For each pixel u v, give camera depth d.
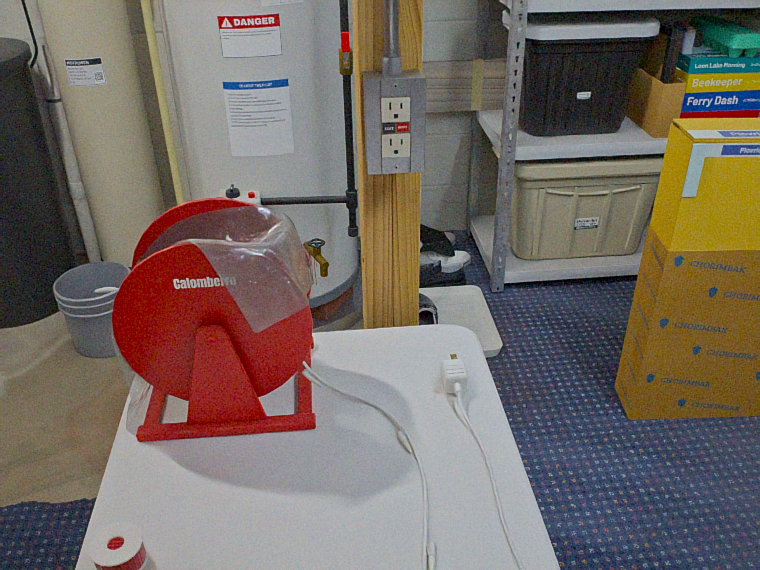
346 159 1.858
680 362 1.752
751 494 1.630
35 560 1.509
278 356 0.772
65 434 1.846
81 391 1.993
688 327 1.694
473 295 2.365
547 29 1.953
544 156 2.138
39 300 2.267
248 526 0.681
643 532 1.548
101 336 2.076
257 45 1.723
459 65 2.324
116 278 2.202
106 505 0.705
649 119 2.183
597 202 2.290
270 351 0.767
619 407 1.895
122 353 0.750
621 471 1.701
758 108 2.176
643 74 2.199
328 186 2.012
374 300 1.001
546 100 2.103
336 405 0.828
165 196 2.585
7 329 2.259
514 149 2.112
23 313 2.253
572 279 2.453
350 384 0.860
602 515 1.590
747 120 1.534
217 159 1.904
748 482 1.661
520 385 1.980
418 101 0.800
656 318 1.679
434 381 0.862
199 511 0.698
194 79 1.806
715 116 2.177
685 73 2.114
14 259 2.157
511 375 2.018
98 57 2.023
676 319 1.681
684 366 1.759
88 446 1.808
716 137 1.445
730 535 1.534
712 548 1.507
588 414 1.874
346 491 0.717
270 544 0.663
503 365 2.057
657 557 1.492
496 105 2.410
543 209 2.289
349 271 2.240
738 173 1.482
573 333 2.184
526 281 2.377
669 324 1.689
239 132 1.842
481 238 2.558
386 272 0.978
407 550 0.655
